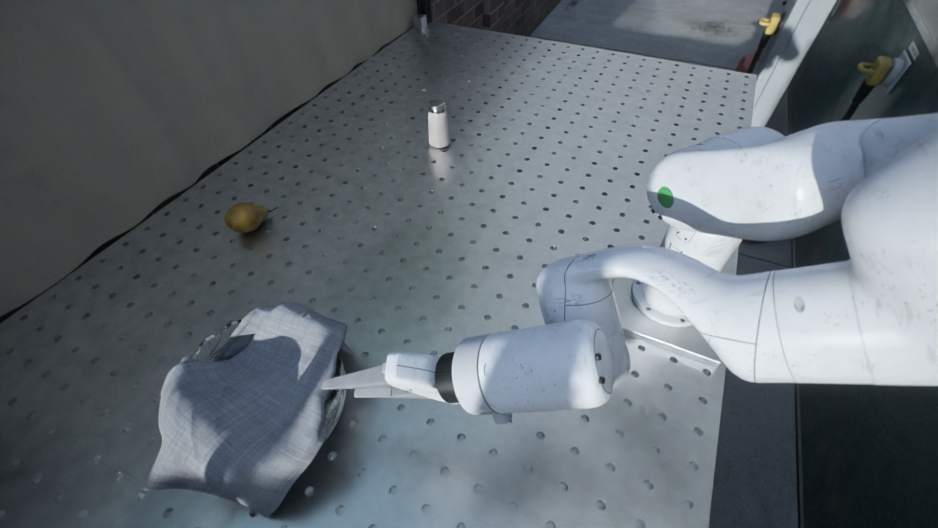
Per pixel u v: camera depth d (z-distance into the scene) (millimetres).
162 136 904
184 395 519
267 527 537
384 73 1339
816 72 2299
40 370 691
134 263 840
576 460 579
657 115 1138
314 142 1098
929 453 856
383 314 745
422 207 922
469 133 1104
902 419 952
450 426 615
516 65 1350
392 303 759
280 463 490
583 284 397
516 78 1293
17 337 734
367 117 1170
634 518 532
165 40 858
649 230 859
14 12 658
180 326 740
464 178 983
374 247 849
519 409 372
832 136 379
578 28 3438
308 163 1039
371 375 442
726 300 316
